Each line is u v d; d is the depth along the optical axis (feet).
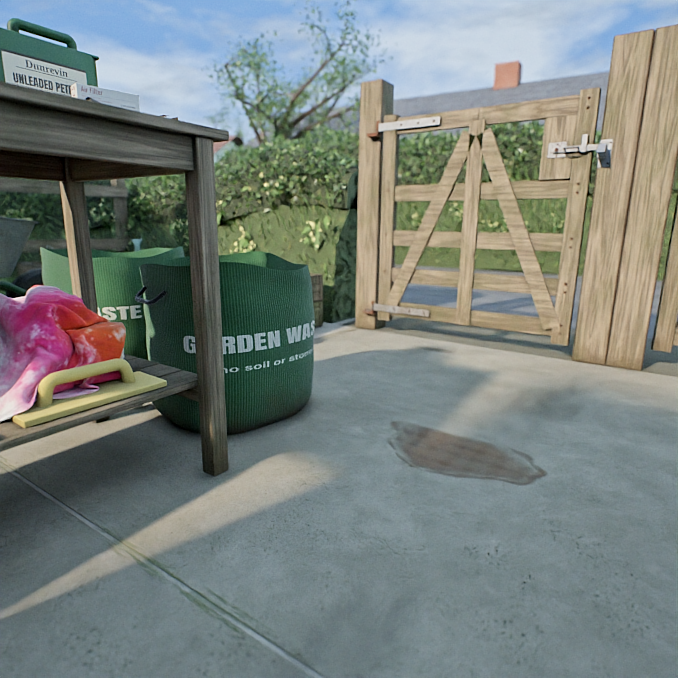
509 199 6.815
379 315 8.422
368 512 3.168
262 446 4.090
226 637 2.200
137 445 4.083
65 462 3.782
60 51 3.389
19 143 2.258
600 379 5.987
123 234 12.560
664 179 5.831
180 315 4.043
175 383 3.436
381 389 5.537
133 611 2.341
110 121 2.599
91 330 3.394
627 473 3.707
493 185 6.905
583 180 6.253
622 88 5.901
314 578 2.573
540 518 3.124
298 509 3.191
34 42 3.250
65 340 3.202
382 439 4.248
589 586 2.537
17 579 2.542
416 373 6.149
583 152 6.152
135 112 2.648
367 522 3.062
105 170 3.720
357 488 3.455
